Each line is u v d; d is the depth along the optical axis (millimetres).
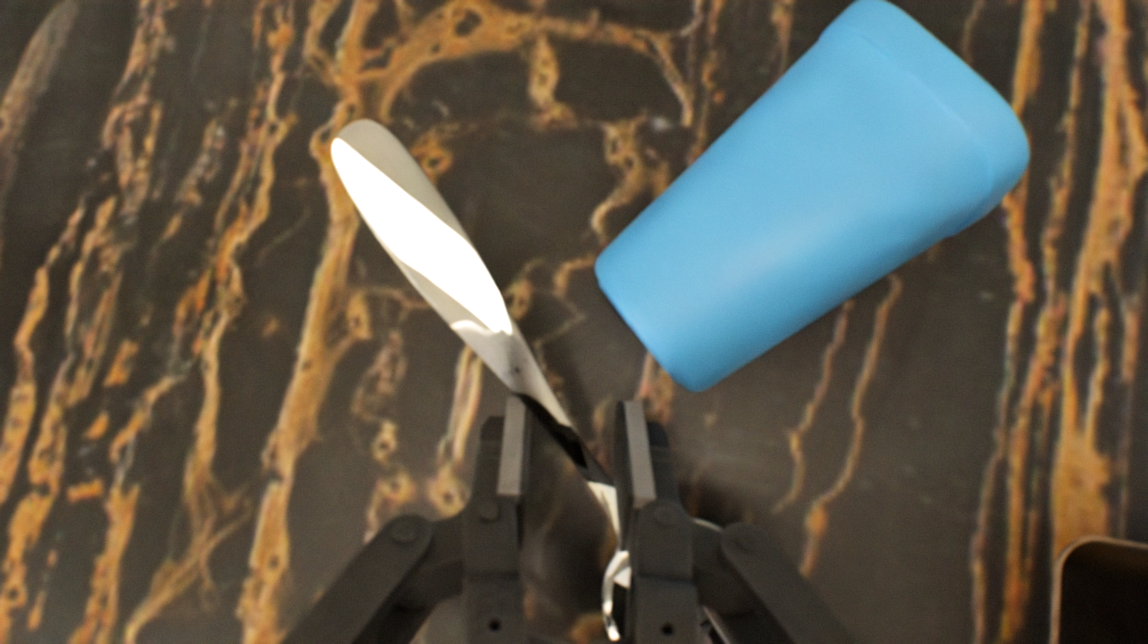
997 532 202
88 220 254
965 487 205
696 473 214
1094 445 203
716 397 218
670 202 182
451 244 179
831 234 166
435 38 250
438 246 179
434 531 157
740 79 234
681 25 240
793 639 136
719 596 157
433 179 241
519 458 172
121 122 260
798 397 215
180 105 258
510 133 241
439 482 223
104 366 244
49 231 256
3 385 247
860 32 170
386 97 249
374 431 229
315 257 242
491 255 234
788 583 146
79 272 251
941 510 205
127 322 246
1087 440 203
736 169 174
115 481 236
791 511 209
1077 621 186
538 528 217
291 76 255
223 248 246
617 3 244
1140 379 204
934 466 207
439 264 179
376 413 230
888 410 211
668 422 218
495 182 238
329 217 243
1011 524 202
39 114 264
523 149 239
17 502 239
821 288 173
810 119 170
